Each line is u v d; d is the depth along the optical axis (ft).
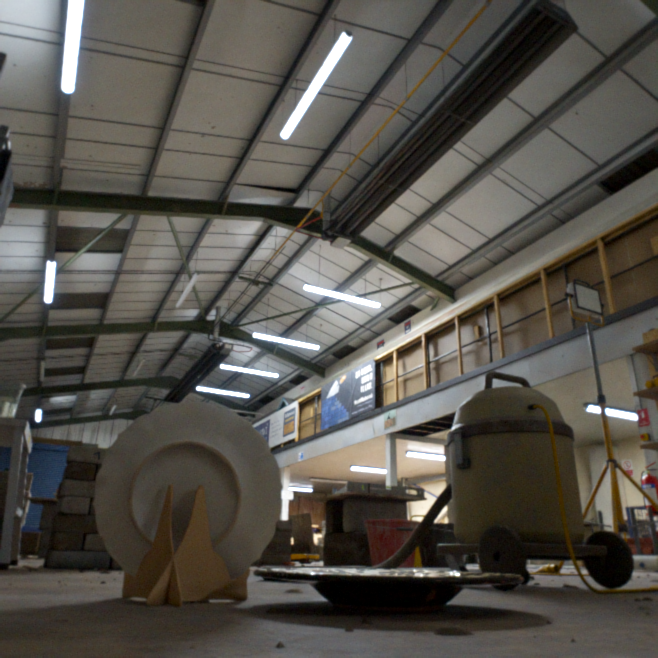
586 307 9.834
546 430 4.831
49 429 77.816
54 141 24.738
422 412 30.433
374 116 27.868
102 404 77.376
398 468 46.647
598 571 4.884
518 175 29.075
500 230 32.938
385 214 34.231
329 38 22.339
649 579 7.570
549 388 24.311
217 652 1.308
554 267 24.144
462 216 32.718
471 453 4.983
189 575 2.590
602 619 2.227
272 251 40.670
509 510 4.617
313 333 50.166
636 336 19.736
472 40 23.486
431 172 30.391
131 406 82.671
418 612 2.404
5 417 6.370
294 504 63.820
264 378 62.456
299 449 44.293
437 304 39.792
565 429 4.950
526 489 4.645
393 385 34.516
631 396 25.212
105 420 81.422
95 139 25.196
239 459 2.841
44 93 21.967
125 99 23.217
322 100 25.889
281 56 22.736
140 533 2.731
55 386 61.236
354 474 50.566
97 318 46.202
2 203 6.129
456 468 5.144
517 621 2.113
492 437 4.890
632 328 19.936
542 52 20.625
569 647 1.489
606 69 22.735
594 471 33.945
